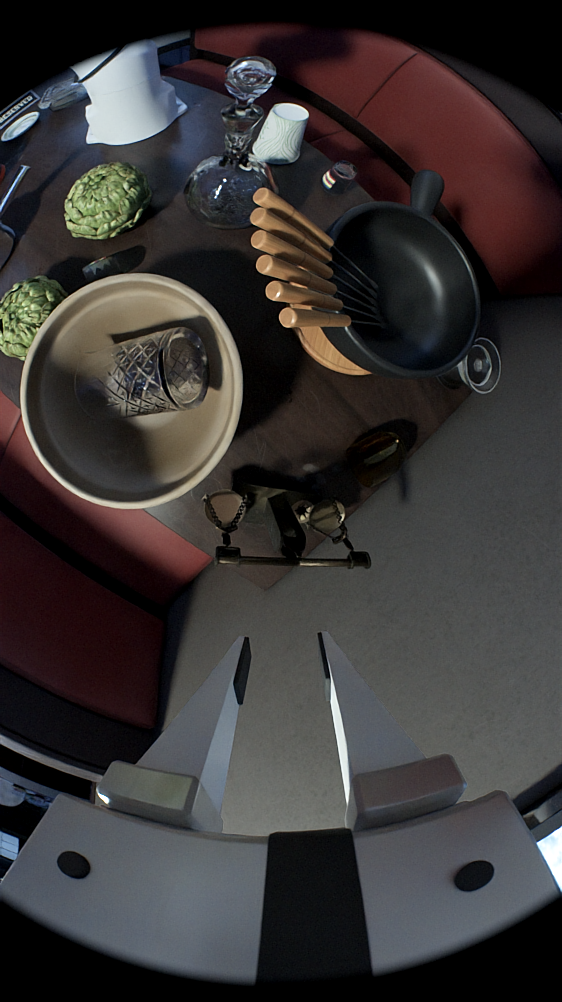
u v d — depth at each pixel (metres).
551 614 0.197
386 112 0.187
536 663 0.181
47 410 0.283
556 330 0.358
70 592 0.621
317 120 0.297
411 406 0.474
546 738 0.122
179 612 0.856
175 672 0.645
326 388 0.435
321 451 0.482
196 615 0.761
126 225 0.235
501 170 0.183
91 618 0.621
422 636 0.304
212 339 0.297
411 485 0.483
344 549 0.513
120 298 0.248
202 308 0.251
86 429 0.343
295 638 0.456
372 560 0.447
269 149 0.205
